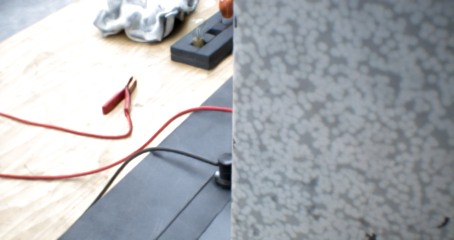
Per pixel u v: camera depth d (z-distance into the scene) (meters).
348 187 0.211
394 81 0.179
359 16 0.174
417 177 0.192
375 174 0.201
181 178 0.454
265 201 0.238
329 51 0.186
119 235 0.405
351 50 0.182
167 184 0.449
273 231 0.245
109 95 0.702
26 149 0.617
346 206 0.216
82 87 0.720
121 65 0.763
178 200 0.433
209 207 0.426
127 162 0.497
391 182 0.199
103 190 0.516
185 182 0.450
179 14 0.851
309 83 0.197
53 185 0.566
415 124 0.182
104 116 0.664
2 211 0.536
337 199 0.217
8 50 0.815
